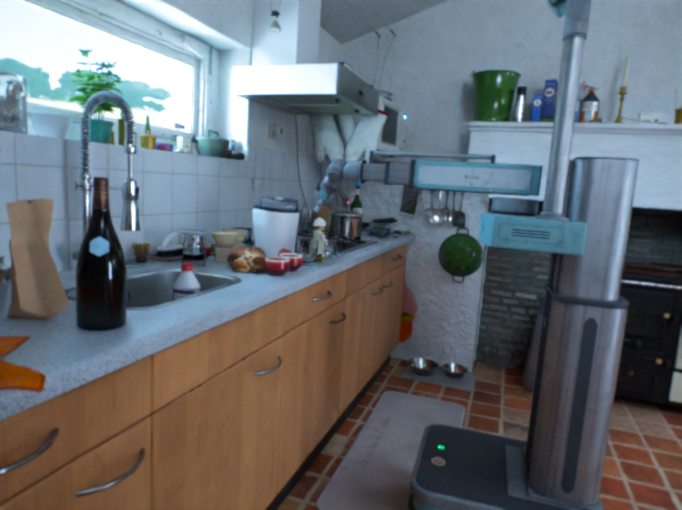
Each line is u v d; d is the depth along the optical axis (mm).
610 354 1389
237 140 2339
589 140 2690
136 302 1430
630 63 2746
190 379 1109
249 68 2116
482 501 1480
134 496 974
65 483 810
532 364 2996
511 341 3381
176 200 1872
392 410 2624
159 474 1041
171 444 1069
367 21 3055
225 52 2307
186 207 1934
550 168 1338
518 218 1348
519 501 1491
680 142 2544
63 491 808
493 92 2761
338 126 2670
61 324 954
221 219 2173
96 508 881
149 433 996
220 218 2165
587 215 1382
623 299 1431
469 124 2846
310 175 3042
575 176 1405
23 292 945
